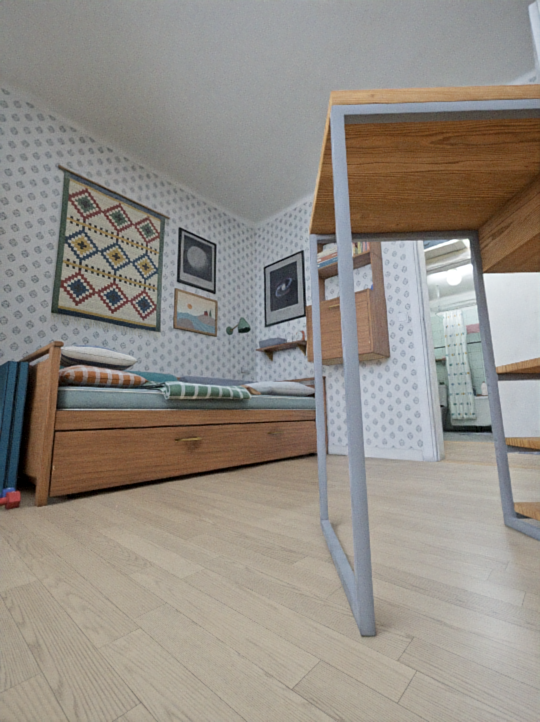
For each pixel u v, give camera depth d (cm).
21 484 172.7
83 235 235.2
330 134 72.7
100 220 245.8
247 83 216.1
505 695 39.3
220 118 241.2
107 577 70.3
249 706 38.5
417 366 237.6
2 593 64.6
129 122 243.0
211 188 315.2
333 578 68.0
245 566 74.1
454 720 36.3
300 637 50.2
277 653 46.9
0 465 140.0
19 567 75.8
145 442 162.2
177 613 56.9
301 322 316.6
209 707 38.4
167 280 283.7
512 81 216.6
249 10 177.2
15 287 202.8
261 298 358.2
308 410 264.9
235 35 188.7
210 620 54.8
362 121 66.9
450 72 211.6
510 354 325.7
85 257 234.3
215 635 51.0
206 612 57.1
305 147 268.9
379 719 36.5
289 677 42.6
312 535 92.3
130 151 269.2
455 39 192.8
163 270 282.0
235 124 246.4
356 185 89.2
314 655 46.4
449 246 368.3
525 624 52.3
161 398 174.2
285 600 60.3
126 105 229.8
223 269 334.0
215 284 320.2
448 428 596.4
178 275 289.7
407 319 246.4
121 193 262.4
